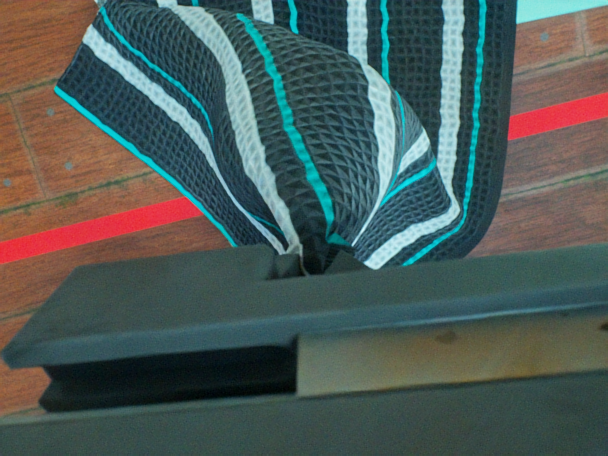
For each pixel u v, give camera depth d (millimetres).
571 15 223
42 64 237
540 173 237
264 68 149
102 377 50
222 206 217
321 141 124
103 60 229
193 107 212
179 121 224
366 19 223
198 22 184
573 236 243
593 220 241
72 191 248
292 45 152
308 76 143
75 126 242
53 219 252
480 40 221
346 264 91
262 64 151
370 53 226
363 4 221
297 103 137
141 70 222
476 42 221
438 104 229
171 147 232
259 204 139
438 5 218
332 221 103
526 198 240
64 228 252
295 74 144
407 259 246
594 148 234
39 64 237
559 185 238
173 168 236
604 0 219
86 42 226
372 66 227
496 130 232
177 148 230
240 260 52
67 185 248
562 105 231
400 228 235
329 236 102
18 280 259
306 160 116
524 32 226
